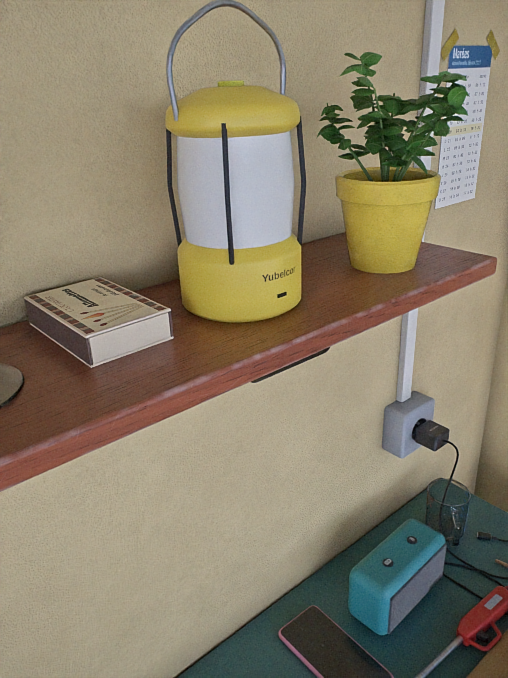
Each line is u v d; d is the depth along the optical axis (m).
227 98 0.394
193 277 0.449
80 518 0.577
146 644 0.698
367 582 0.770
